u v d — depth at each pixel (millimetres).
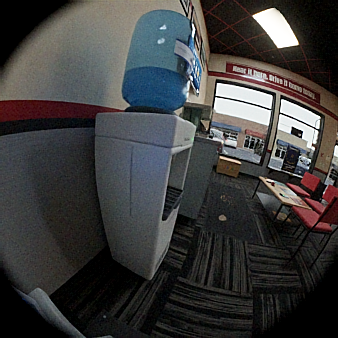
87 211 520
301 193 1202
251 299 409
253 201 1808
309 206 903
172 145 303
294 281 400
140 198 388
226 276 633
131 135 339
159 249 512
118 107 547
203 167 996
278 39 977
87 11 152
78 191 454
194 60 1190
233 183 2538
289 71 1718
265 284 488
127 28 346
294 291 317
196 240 998
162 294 511
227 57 2420
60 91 264
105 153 403
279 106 2251
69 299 312
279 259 675
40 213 286
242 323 264
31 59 123
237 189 2228
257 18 761
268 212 1245
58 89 254
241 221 1281
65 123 328
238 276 616
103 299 400
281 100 2164
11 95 122
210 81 2884
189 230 1119
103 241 670
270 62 1870
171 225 623
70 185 410
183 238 1012
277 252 761
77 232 466
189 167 1045
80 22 168
